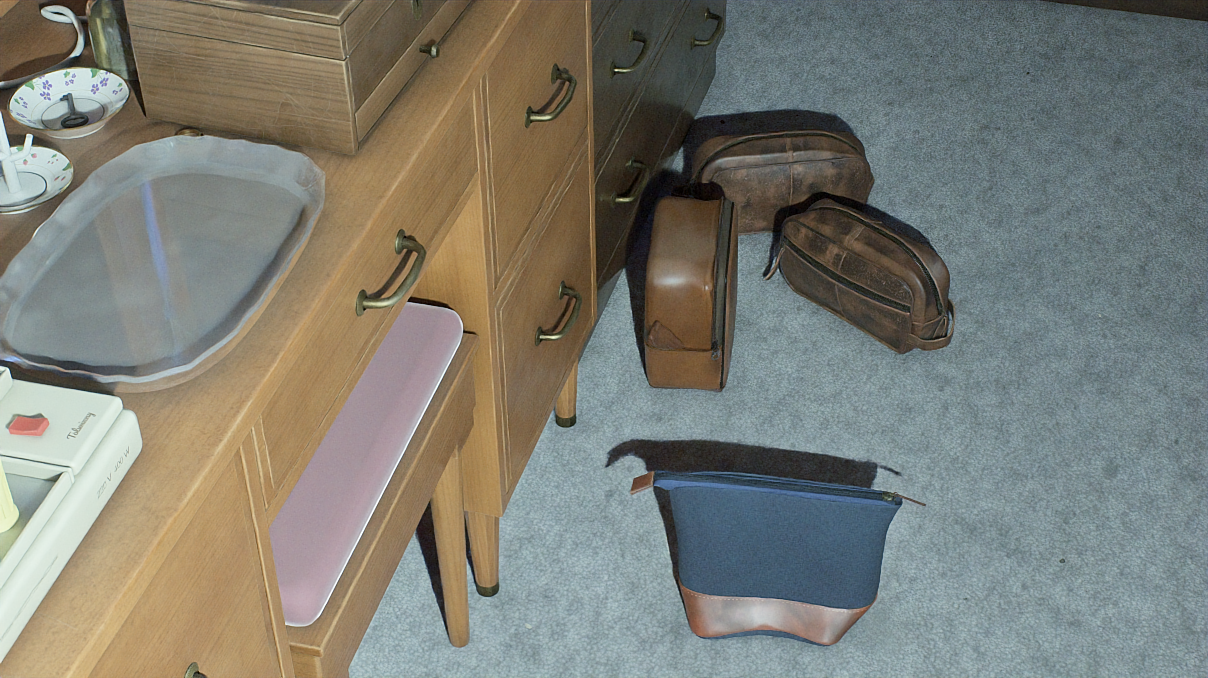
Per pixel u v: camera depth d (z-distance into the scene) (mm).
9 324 1340
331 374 1442
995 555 2157
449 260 1796
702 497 1993
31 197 1454
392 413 1667
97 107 1555
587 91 2046
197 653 1287
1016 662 2031
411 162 1499
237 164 1497
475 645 2060
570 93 1862
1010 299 2530
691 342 2317
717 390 2383
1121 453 2289
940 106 2912
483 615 2095
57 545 1127
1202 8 3093
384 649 2057
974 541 2175
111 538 1170
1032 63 3009
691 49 2715
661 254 2287
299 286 1370
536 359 2021
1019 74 2983
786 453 2297
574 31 1945
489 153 1739
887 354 2442
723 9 2902
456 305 1829
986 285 2555
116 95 1554
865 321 2452
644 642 2060
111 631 1126
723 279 2270
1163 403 2360
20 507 1134
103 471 1172
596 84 2226
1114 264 2588
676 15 2592
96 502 1169
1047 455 2288
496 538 2063
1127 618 2079
